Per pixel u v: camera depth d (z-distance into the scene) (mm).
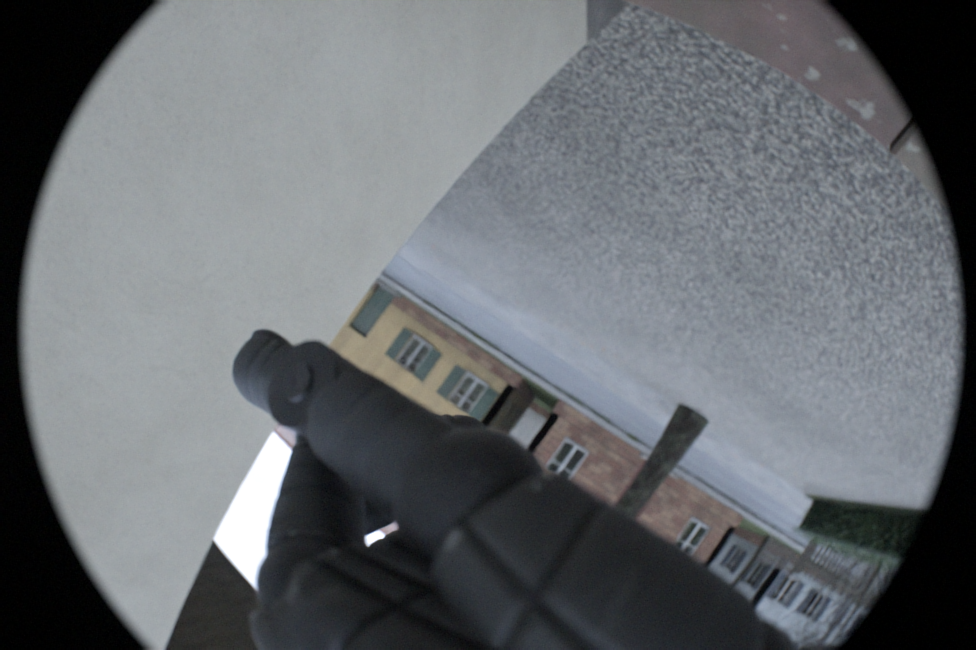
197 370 458
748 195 1353
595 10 749
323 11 316
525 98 776
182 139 283
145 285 329
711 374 3256
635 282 2761
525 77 724
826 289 1410
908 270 924
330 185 505
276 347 65
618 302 3285
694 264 2067
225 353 494
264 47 294
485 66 606
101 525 354
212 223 375
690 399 4307
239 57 279
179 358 420
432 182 702
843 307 1397
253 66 299
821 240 1224
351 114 456
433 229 4804
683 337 3013
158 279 342
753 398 3034
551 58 751
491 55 597
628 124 1474
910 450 1631
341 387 53
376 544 90
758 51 291
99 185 225
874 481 2391
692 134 1291
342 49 375
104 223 249
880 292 1132
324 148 456
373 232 647
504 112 748
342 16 340
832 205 1049
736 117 1074
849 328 1460
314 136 430
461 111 639
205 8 209
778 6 223
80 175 200
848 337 1512
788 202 1216
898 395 1439
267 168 400
